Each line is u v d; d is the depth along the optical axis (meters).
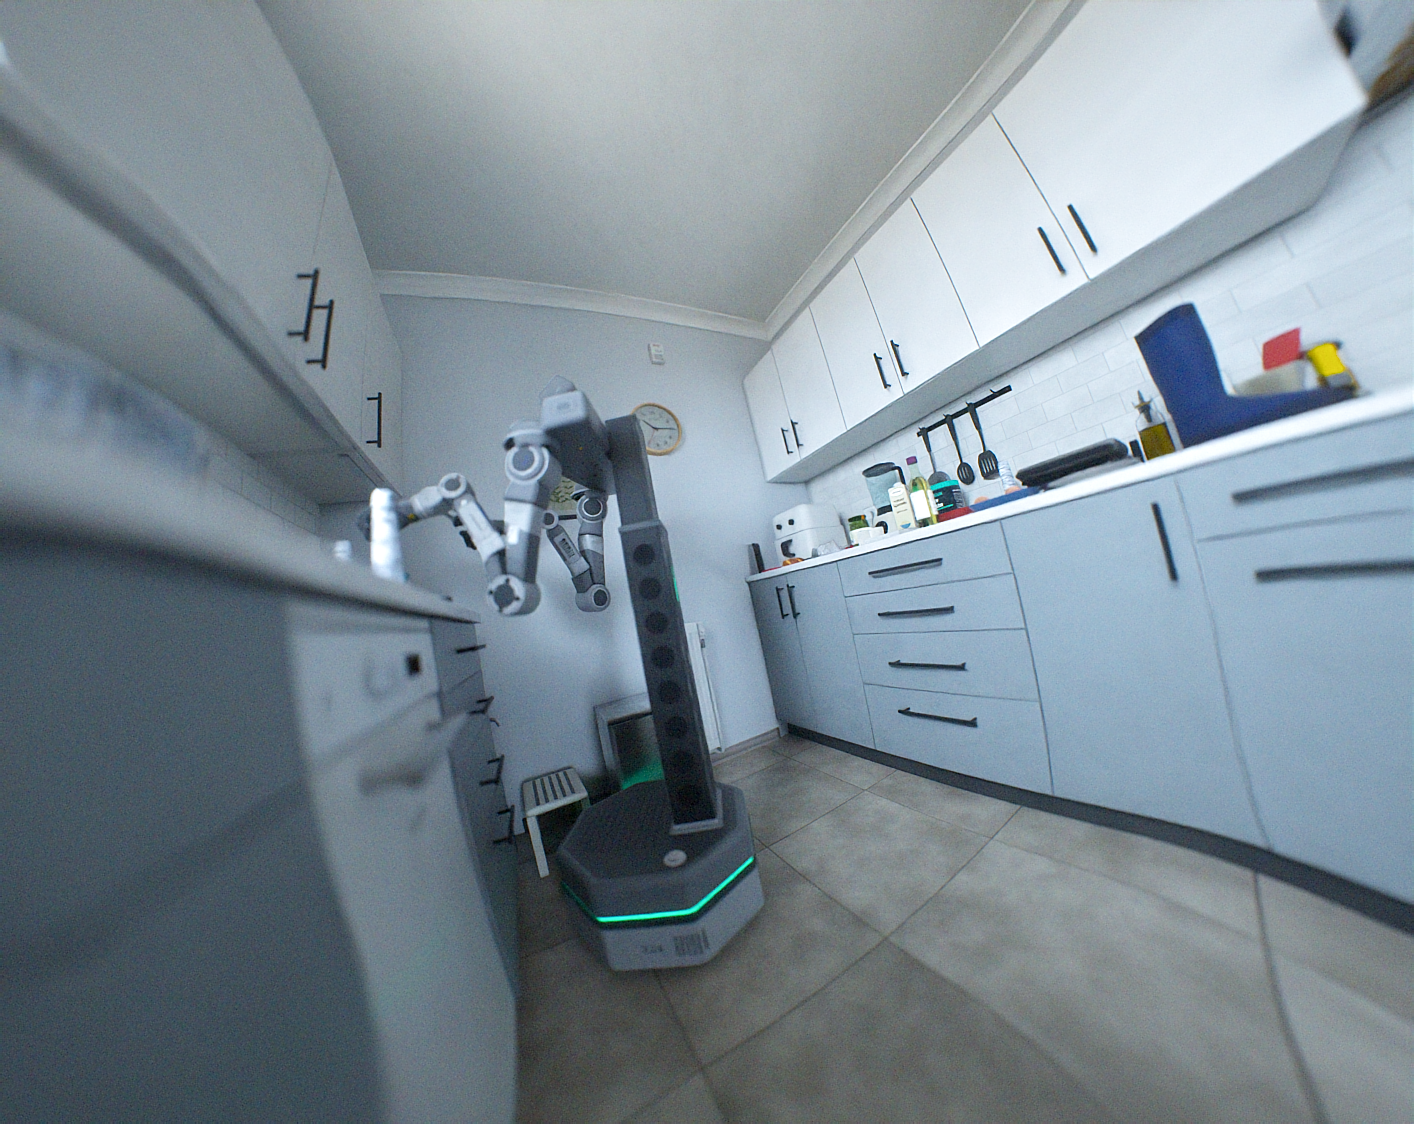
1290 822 0.472
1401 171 0.587
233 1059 0.116
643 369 1.988
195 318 0.456
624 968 0.657
